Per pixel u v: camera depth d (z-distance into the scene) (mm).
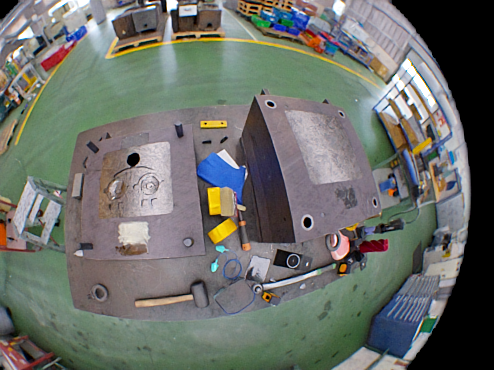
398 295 901
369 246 587
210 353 1078
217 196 636
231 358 1055
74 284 611
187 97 1828
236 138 836
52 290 1158
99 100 1867
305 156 459
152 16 1892
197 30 2279
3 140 1668
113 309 593
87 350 969
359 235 692
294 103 523
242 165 794
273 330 1140
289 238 425
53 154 1633
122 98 1852
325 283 629
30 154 1655
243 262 673
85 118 1778
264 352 1063
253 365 1013
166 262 670
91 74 2113
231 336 1137
